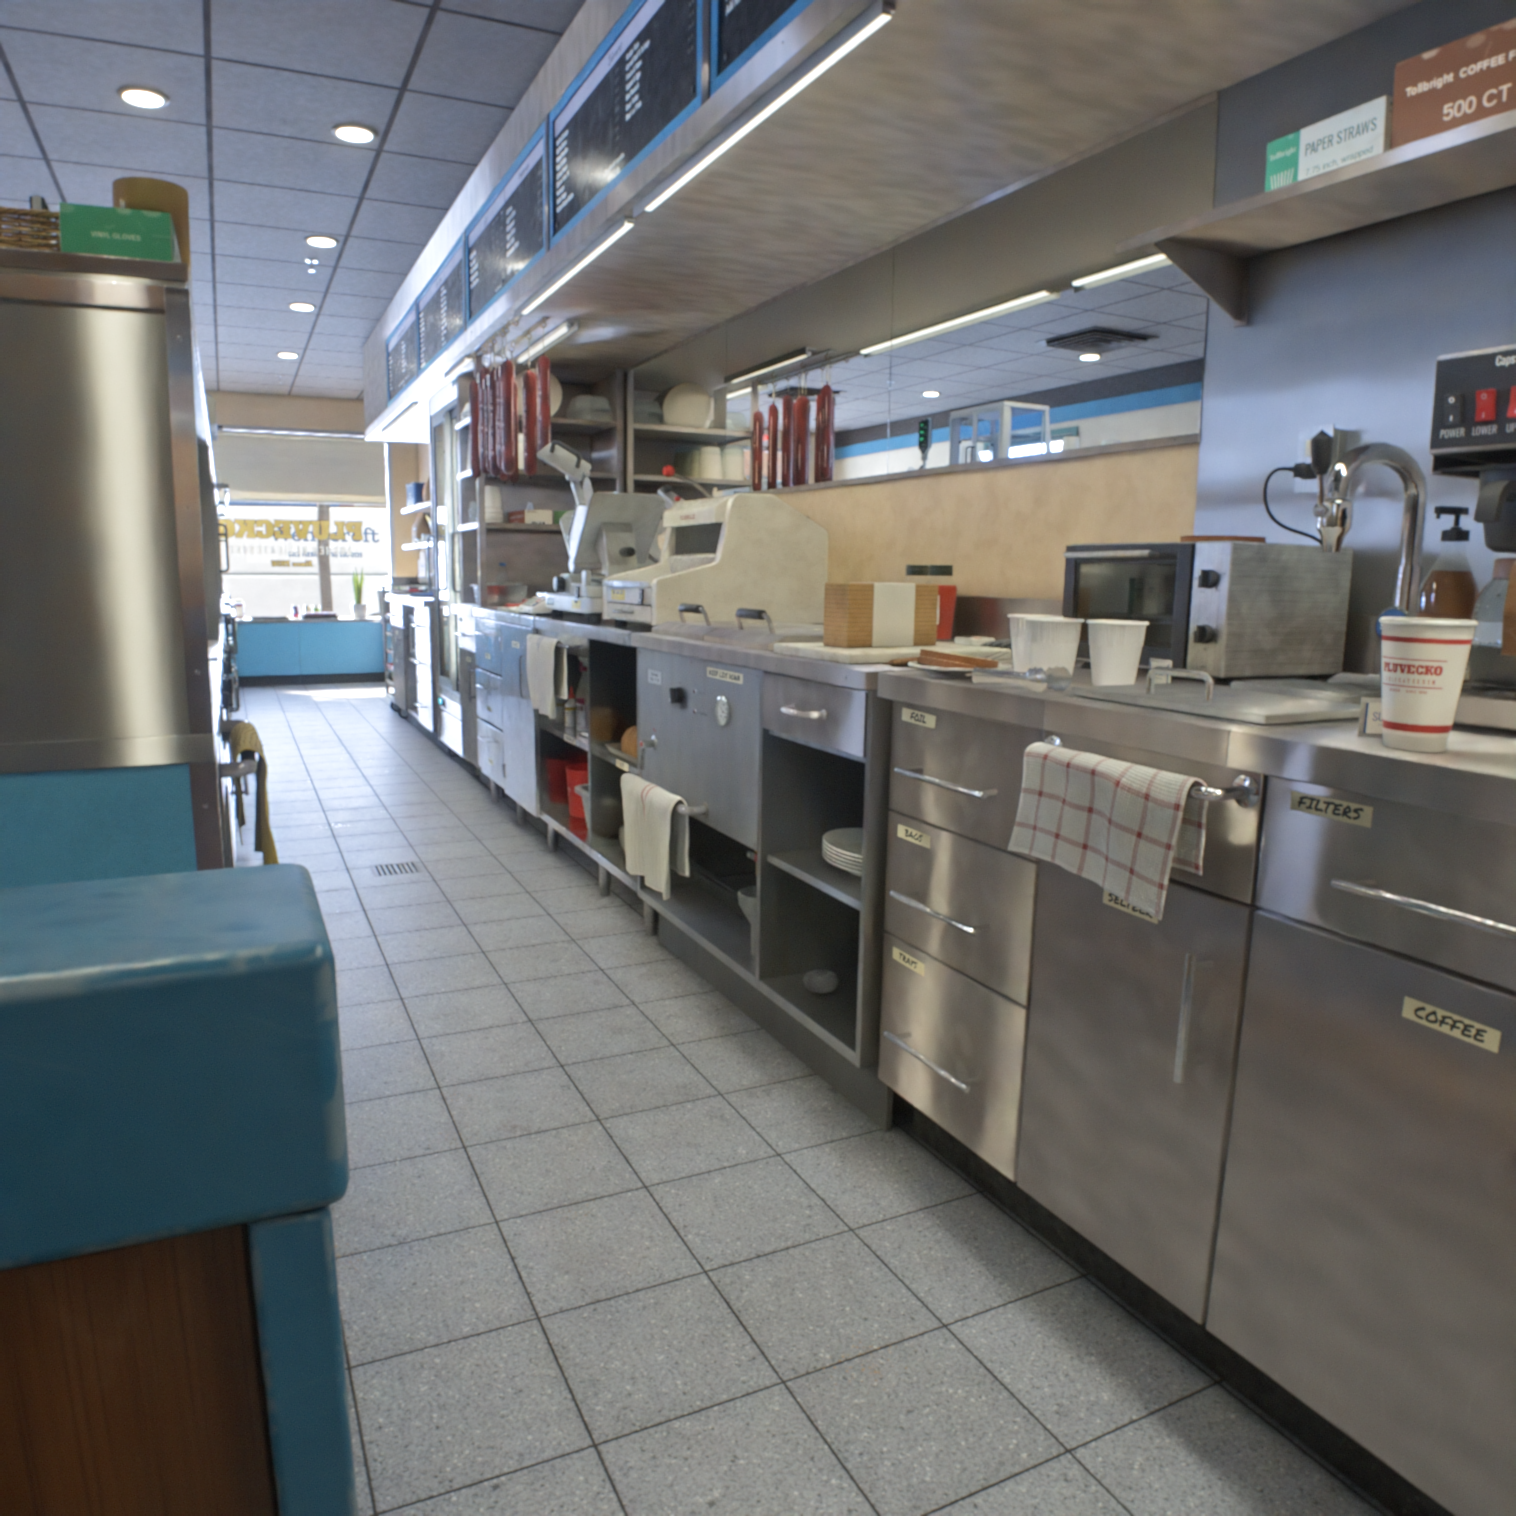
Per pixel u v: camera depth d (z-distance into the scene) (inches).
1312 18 69.22
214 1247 10.37
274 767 232.68
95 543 49.61
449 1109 85.84
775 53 79.39
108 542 49.84
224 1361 10.58
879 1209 73.13
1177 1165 54.65
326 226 198.00
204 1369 10.50
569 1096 88.50
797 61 78.04
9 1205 9.04
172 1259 10.21
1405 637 42.53
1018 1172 66.42
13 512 47.93
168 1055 9.45
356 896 141.66
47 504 48.48
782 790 94.31
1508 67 52.45
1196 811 50.30
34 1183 9.11
